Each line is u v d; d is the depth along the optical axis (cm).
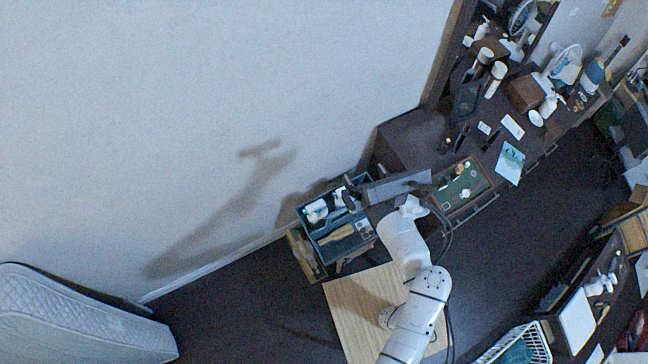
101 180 65.1
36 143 40.5
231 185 107.4
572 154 208.4
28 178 44.5
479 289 172.8
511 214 190.4
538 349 147.3
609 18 141.8
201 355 160.1
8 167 37.1
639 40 133.4
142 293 156.2
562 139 214.1
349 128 115.2
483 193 107.6
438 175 112.4
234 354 161.4
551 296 154.4
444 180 101.7
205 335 165.4
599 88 166.6
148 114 58.9
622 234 145.2
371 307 101.5
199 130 74.1
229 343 164.1
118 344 98.2
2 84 24.3
